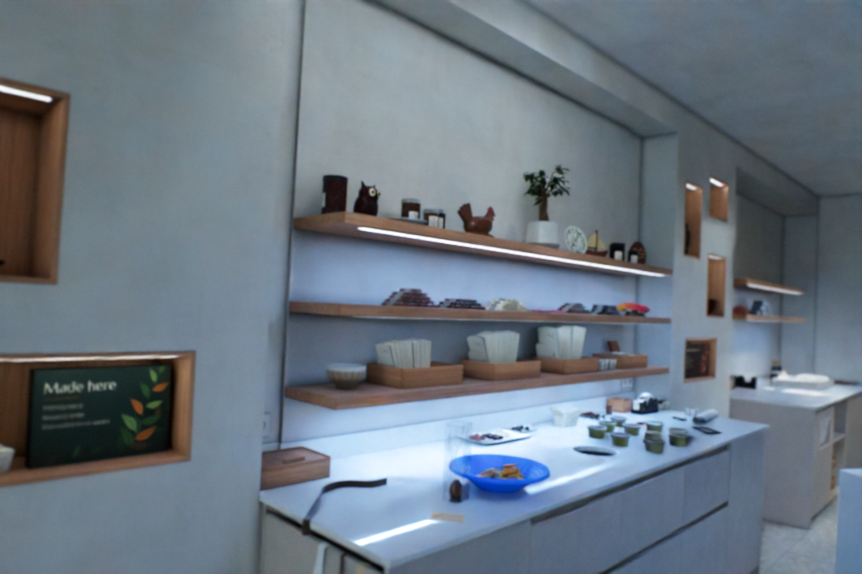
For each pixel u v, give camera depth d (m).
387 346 2.329
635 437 3.063
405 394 2.224
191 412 1.737
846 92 3.718
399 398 2.203
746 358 6.214
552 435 3.026
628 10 2.869
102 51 1.555
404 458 2.441
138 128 1.623
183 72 1.707
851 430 5.441
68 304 1.509
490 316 2.564
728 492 3.148
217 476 1.796
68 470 1.529
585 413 3.595
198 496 1.755
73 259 1.516
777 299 6.964
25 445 1.639
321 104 2.327
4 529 1.413
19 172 1.621
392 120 2.585
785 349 6.980
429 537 1.617
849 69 3.376
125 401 1.686
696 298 4.337
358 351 2.472
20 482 1.436
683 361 4.189
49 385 1.546
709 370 4.646
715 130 4.567
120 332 1.599
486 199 3.032
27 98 1.506
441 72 2.792
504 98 3.124
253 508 1.881
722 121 4.420
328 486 1.967
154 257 1.659
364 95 2.475
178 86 1.698
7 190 1.602
